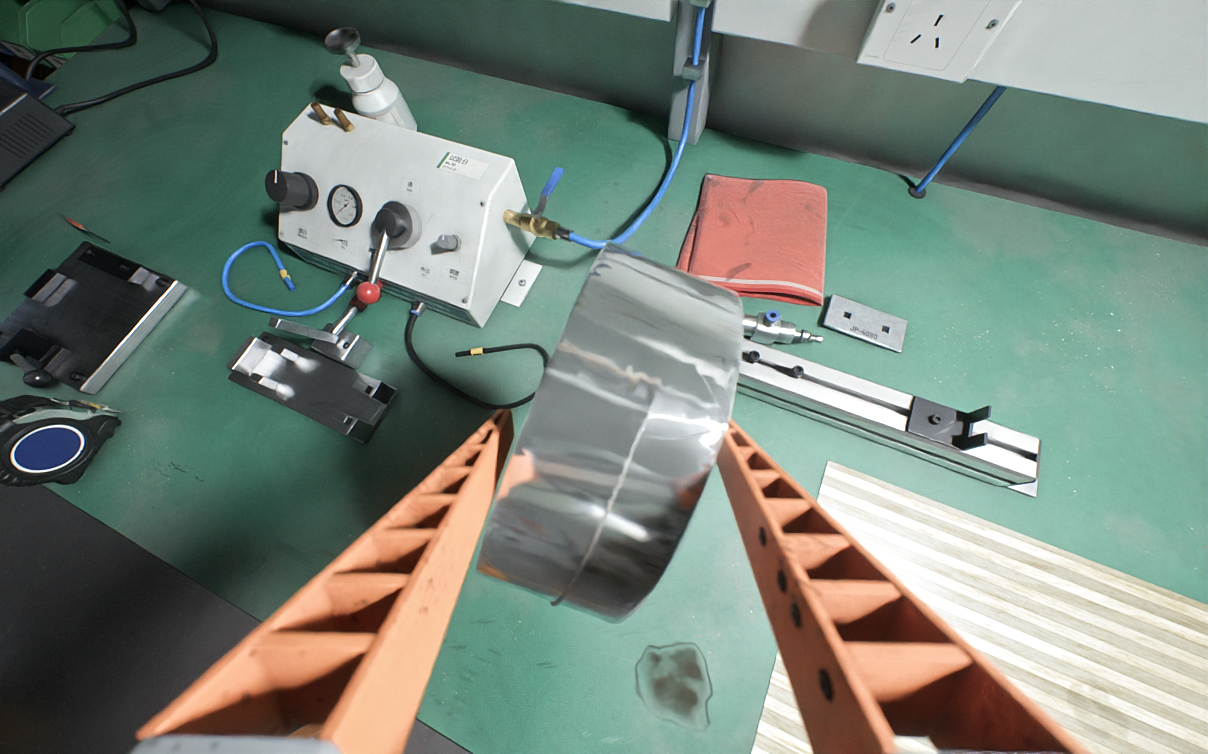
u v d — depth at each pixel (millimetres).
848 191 505
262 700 60
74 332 490
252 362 463
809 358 433
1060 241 461
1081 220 468
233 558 402
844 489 385
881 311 440
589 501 106
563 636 360
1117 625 335
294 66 665
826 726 58
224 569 399
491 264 438
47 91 680
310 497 418
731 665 344
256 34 703
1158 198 445
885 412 368
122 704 1094
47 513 1293
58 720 1091
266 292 512
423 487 91
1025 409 400
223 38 706
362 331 482
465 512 88
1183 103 323
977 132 458
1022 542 360
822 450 400
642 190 527
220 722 54
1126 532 358
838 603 67
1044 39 323
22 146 605
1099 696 320
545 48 576
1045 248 459
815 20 370
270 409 456
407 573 81
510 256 468
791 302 456
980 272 454
